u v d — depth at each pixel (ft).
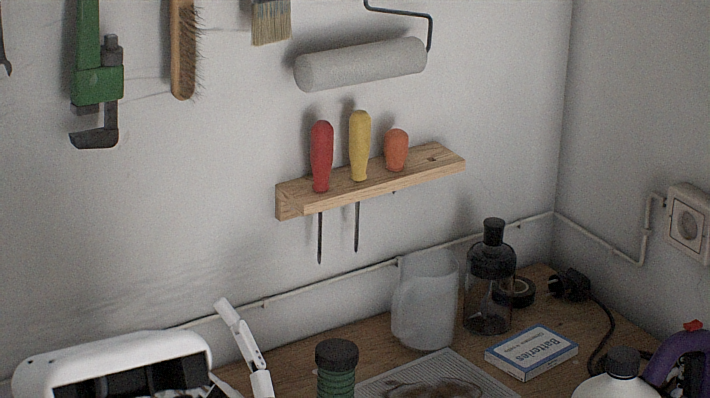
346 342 7.057
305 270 8.108
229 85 7.454
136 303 7.640
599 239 8.593
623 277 8.545
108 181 7.305
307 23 7.552
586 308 8.554
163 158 7.414
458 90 8.192
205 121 7.459
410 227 8.369
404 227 8.348
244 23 7.370
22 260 7.223
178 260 7.674
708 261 7.885
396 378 7.928
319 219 7.827
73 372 4.123
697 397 7.476
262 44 7.244
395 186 7.891
